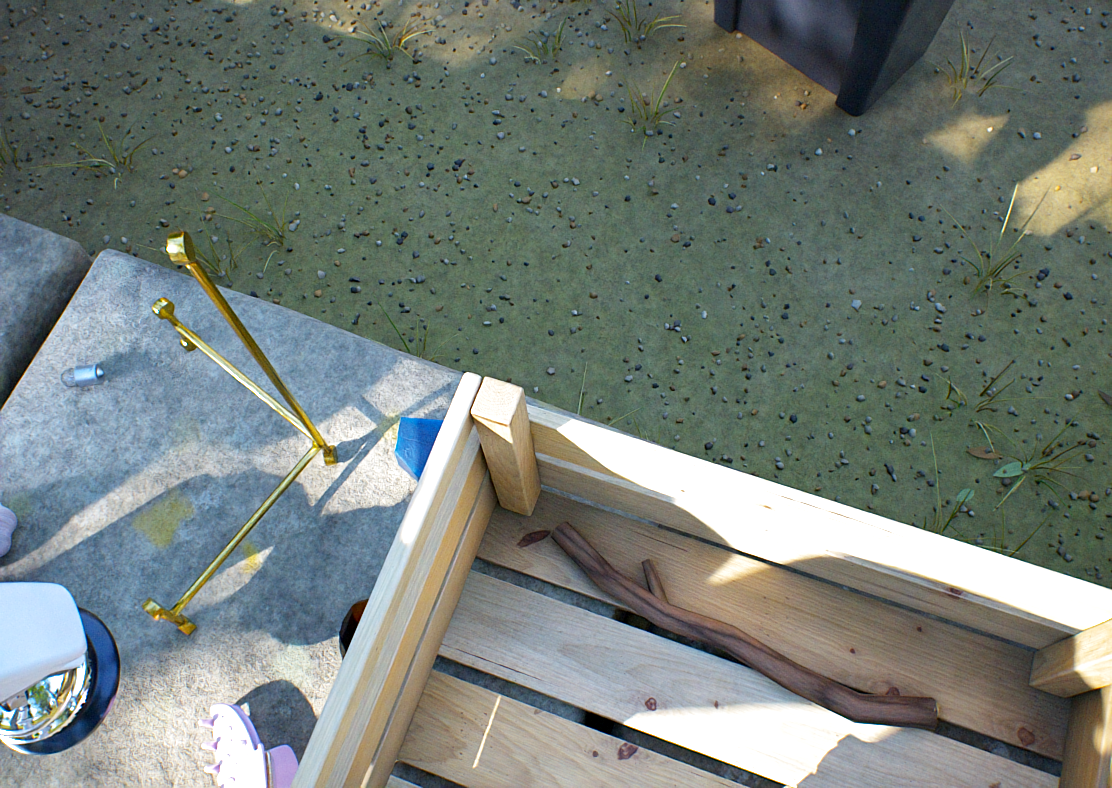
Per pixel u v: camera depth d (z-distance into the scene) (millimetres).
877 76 1621
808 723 664
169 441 780
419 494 551
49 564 747
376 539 740
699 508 662
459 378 786
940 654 676
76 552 749
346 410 781
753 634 688
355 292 1649
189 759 688
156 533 751
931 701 649
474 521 677
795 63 1762
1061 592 564
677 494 646
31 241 859
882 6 1491
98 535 753
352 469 762
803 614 691
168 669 712
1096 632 584
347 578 730
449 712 680
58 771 690
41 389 804
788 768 654
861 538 599
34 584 490
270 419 782
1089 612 576
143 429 785
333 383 791
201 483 765
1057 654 631
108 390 800
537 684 683
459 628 701
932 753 652
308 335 808
